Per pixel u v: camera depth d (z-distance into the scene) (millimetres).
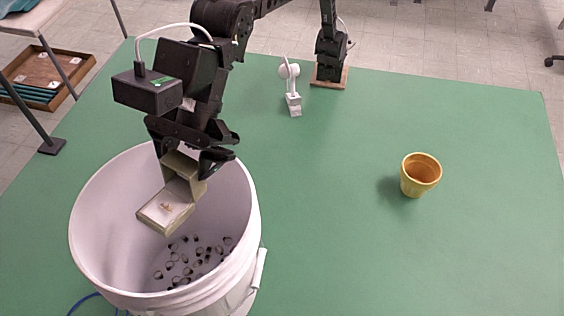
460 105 1285
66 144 1197
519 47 2850
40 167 1143
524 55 2792
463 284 919
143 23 3086
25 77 2646
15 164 2229
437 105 1287
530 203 1053
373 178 1108
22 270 951
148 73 462
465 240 988
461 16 3103
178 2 3272
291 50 2857
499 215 1031
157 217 577
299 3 3246
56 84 2599
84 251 641
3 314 887
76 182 1109
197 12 527
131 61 1443
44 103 2486
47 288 923
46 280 935
